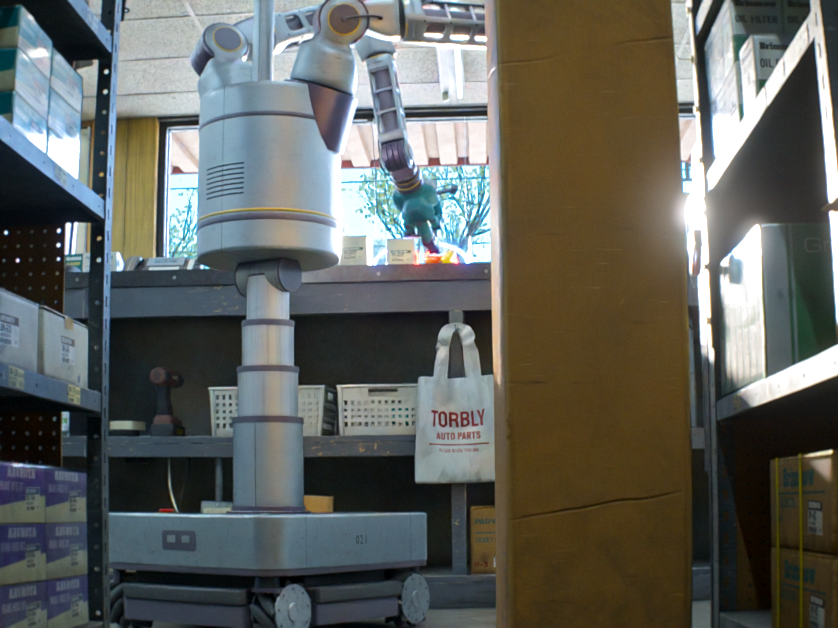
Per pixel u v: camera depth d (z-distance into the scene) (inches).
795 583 67.30
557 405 77.48
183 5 247.84
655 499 76.87
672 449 77.18
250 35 138.85
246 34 138.70
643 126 79.27
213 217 125.56
